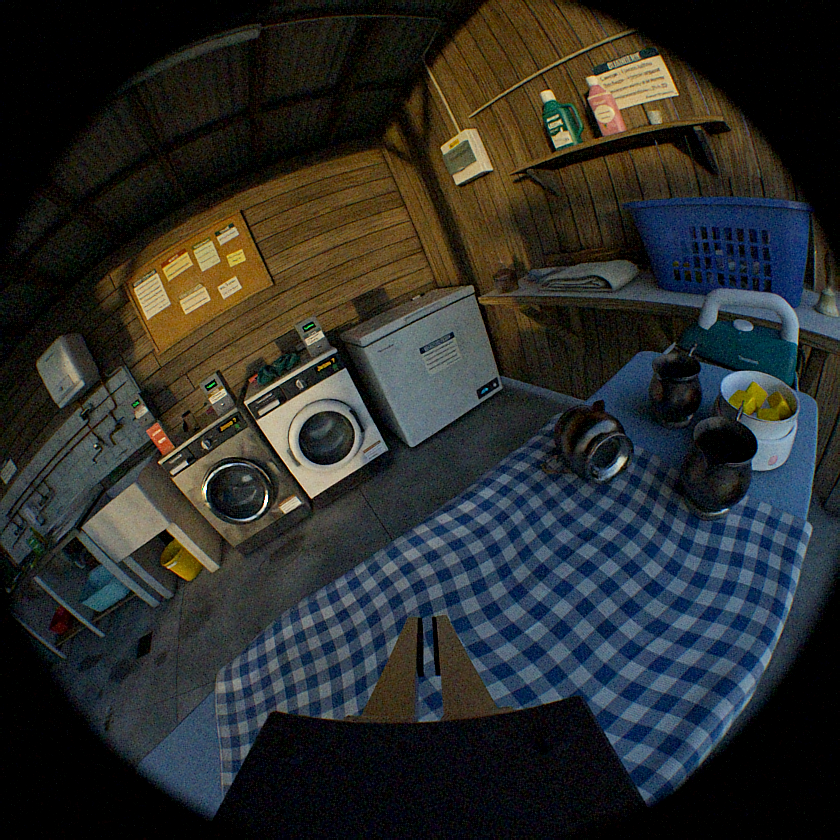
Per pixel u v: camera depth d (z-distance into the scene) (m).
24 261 0.648
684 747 0.077
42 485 1.296
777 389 0.212
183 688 0.963
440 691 0.202
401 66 1.162
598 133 0.745
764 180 0.343
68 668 0.999
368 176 1.935
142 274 1.435
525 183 1.213
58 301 1.137
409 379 1.947
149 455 1.730
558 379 1.892
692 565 0.193
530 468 0.392
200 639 1.257
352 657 0.254
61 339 1.060
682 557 0.205
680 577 0.192
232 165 1.538
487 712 0.062
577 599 0.229
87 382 1.274
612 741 0.114
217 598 1.522
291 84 1.003
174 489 1.725
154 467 1.595
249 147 1.444
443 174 1.606
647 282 0.779
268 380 1.644
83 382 1.232
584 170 0.922
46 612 1.188
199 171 1.358
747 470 0.171
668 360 0.335
